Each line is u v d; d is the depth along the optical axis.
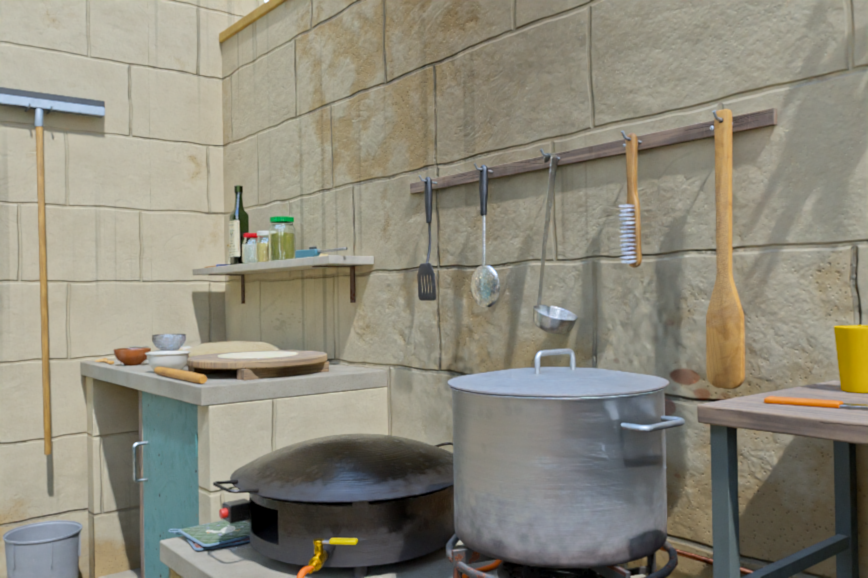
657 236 1.553
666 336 1.538
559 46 1.753
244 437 2.005
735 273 1.421
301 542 1.586
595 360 1.679
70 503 2.818
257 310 2.966
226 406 1.977
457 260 2.038
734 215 1.422
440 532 1.676
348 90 2.449
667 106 1.532
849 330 1.116
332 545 1.547
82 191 2.865
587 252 1.694
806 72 1.317
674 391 1.524
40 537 2.700
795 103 1.332
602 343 1.663
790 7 1.338
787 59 1.343
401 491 1.572
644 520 1.197
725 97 1.435
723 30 1.437
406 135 2.210
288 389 2.087
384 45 2.292
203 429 1.978
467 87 2.002
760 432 1.386
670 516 1.534
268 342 2.895
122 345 2.943
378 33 2.316
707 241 1.466
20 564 2.496
